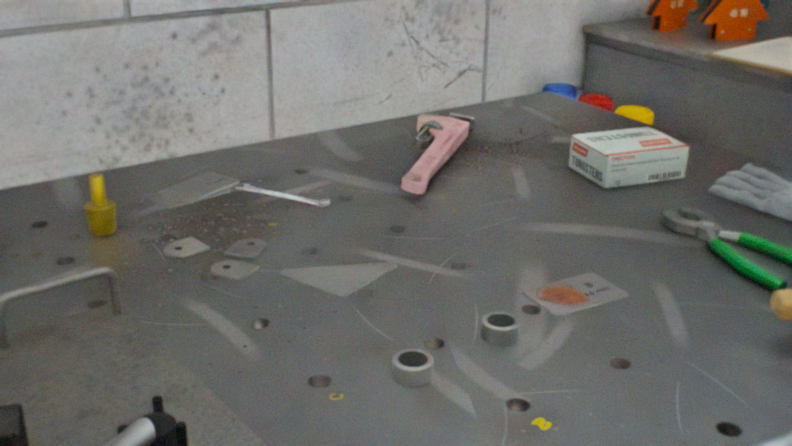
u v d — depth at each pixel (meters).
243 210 0.945
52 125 1.161
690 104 1.468
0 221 0.910
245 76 1.292
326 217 0.931
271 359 0.676
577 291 0.780
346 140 1.169
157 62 1.212
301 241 0.875
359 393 0.636
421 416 0.611
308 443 0.582
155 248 0.855
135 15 1.175
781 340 0.710
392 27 1.404
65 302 0.753
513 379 0.655
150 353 0.670
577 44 1.637
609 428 0.601
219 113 1.288
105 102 1.190
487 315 0.714
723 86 1.407
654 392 0.641
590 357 0.684
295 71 1.334
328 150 1.131
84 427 0.583
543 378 0.657
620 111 1.411
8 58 1.104
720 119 1.424
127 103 1.208
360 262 0.833
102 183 0.869
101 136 1.203
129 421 0.591
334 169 1.066
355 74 1.394
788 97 1.315
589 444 0.584
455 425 0.602
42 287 0.675
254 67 1.295
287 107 1.347
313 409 0.617
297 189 1.004
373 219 0.928
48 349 0.672
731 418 0.612
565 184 1.029
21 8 1.093
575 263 0.837
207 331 0.713
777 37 1.544
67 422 0.588
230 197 0.979
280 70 1.320
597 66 1.624
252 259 0.836
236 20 1.256
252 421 0.603
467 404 0.625
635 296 0.777
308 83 1.353
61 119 1.165
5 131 1.130
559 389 0.643
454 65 1.496
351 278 0.798
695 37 1.527
